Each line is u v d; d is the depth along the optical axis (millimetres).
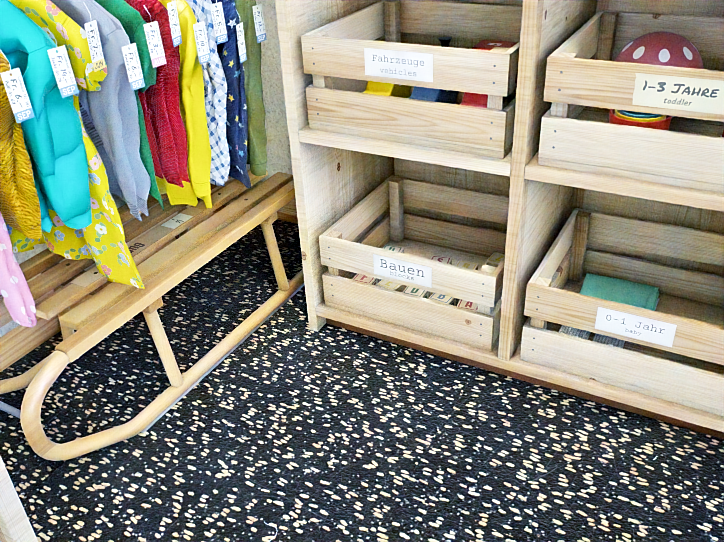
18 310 911
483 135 1017
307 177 1221
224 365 1307
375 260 1231
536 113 991
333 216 1333
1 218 859
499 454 1089
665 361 1056
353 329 1374
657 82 869
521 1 1227
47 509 1042
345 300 1315
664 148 904
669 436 1103
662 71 861
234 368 1298
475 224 1492
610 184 951
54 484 1083
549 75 930
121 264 1056
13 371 1323
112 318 1057
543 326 1138
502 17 1203
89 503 1048
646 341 1050
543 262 1158
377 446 1116
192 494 1053
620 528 965
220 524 1004
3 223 862
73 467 1110
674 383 1062
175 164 1087
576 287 1339
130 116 971
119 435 1112
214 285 1543
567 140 960
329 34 1139
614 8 1161
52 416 1213
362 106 1093
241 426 1169
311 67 1103
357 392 1226
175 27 962
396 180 1456
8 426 1197
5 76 766
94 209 1013
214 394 1240
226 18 1068
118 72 911
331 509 1017
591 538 954
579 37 1013
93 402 1238
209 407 1212
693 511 983
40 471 1107
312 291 1331
